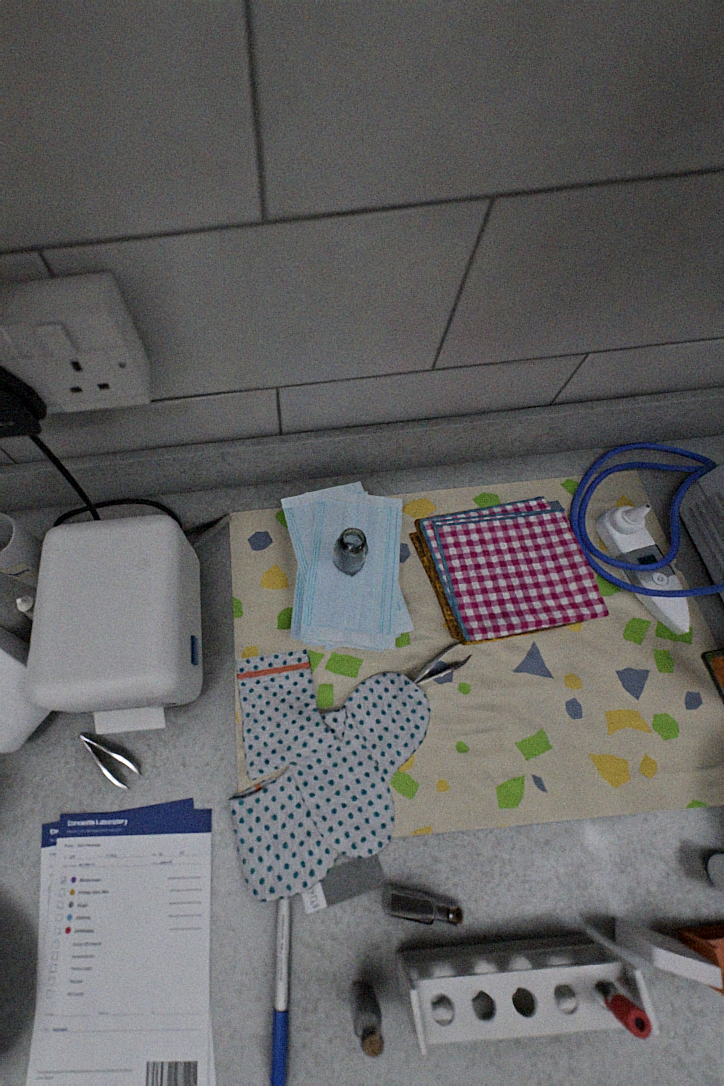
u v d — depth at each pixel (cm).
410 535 52.2
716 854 37.8
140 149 24.9
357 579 47.2
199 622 46.0
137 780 44.2
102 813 43.1
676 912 38.0
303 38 21.5
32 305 30.0
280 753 42.8
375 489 55.1
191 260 30.8
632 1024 29.3
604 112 25.2
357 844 40.7
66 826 42.8
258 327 36.4
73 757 45.3
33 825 43.2
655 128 26.2
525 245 32.0
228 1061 35.9
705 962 33.3
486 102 24.3
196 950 38.7
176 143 24.8
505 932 38.1
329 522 50.2
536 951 35.8
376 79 23.1
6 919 40.4
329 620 45.9
